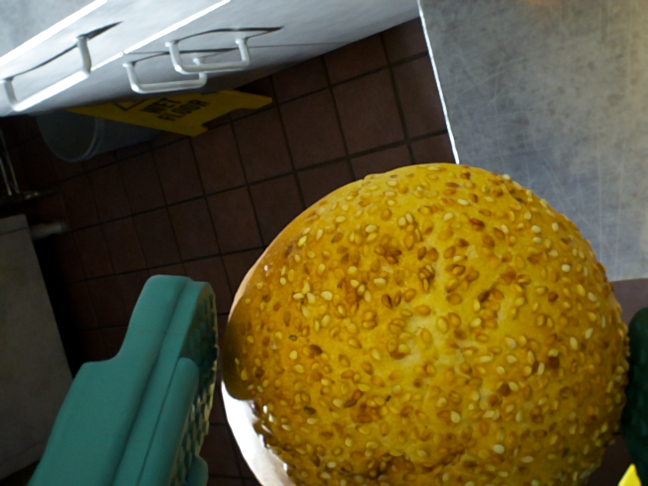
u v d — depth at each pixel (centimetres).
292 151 166.2
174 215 194.9
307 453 12.3
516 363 11.3
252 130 171.9
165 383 10.7
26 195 215.8
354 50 150.6
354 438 11.8
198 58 108.0
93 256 220.8
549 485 12.1
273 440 12.6
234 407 13.4
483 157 44.1
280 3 87.9
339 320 11.7
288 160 167.5
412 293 11.4
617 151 39.4
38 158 226.7
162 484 9.4
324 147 160.6
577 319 11.7
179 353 11.2
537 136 41.9
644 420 12.6
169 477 9.6
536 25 40.5
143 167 198.1
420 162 147.2
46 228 220.3
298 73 160.4
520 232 11.8
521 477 11.8
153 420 10.1
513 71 41.9
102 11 64.3
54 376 210.3
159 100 155.4
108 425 9.9
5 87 88.2
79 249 224.4
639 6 37.2
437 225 11.7
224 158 179.3
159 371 10.9
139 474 9.4
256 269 13.4
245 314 13.1
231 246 184.7
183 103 159.3
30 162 229.8
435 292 11.3
